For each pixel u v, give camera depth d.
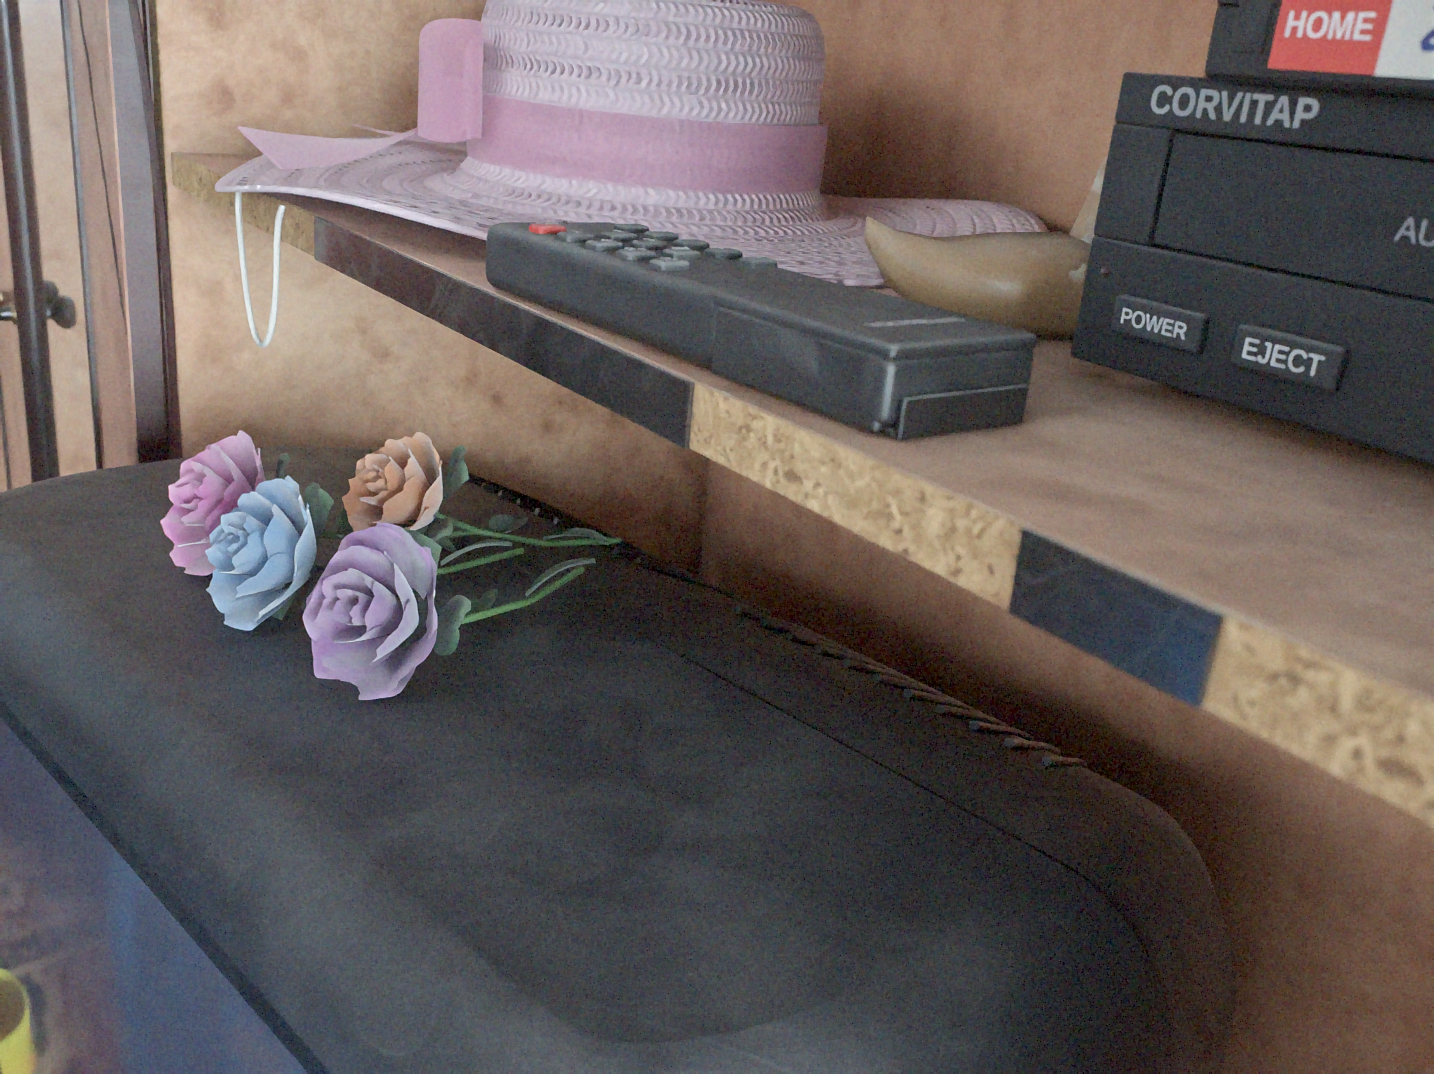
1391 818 0.608
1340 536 0.271
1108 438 0.329
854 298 0.357
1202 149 0.352
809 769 0.463
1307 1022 0.657
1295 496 0.295
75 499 0.644
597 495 0.972
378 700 0.482
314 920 0.376
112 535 0.606
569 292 0.402
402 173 0.682
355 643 0.497
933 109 0.784
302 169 0.680
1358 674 0.207
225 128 0.749
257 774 0.430
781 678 0.537
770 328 0.332
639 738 0.473
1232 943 0.687
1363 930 0.627
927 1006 0.356
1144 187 0.367
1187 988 0.419
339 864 0.389
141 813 0.440
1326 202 0.325
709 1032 0.335
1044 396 0.367
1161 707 0.704
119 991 0.484
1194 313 0.356
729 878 0.398
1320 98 0.323
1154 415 0.357
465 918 0.369
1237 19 0.329
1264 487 0.300
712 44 0.576
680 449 1.000
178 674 0.487
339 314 0.820
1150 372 0.372
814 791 0.449
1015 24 0.727
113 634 0.513
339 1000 0.358
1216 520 0.274
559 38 0.579
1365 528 0.278
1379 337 0.317
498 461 0.916
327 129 0.780
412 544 0.488
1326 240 0.327
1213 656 0.227
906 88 0.800
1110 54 0.680
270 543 0.513
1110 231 0.378
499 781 0.438
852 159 0.846
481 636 0.540
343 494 0.684
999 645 0.794
